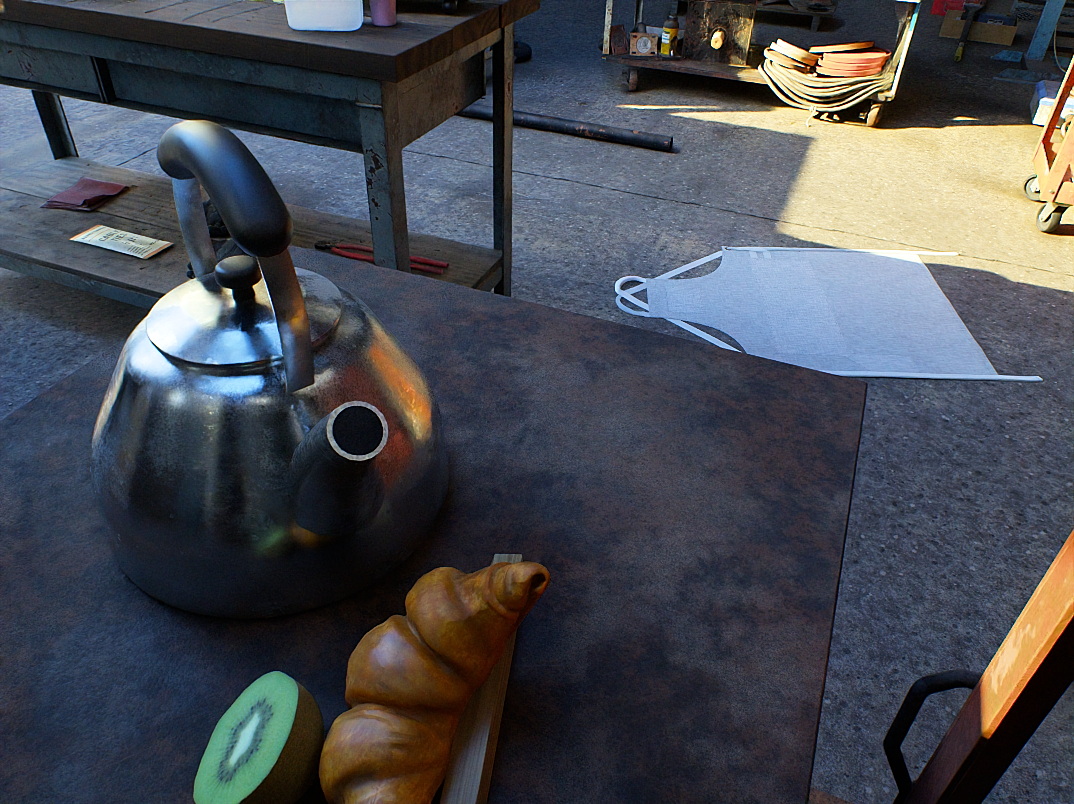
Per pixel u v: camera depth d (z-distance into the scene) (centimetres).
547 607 43.2
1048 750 127.0
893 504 169.8
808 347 216.1
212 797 32.0
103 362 59.8
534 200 287.1
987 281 248.4
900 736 49.6
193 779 35.3
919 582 153.3
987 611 148.3
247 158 35.0
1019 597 151.0
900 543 161.1
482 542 46.7
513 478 51.0
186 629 41.5
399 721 32.1
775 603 43.8
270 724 33.0
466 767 34.0
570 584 44.4
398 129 142.9
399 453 42.5
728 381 59.9
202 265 45.8
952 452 183.7
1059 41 492.9
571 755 36.7
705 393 58.7
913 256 260.0
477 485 50.4
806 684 39.9
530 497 49.7
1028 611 33.0
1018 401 199.7
